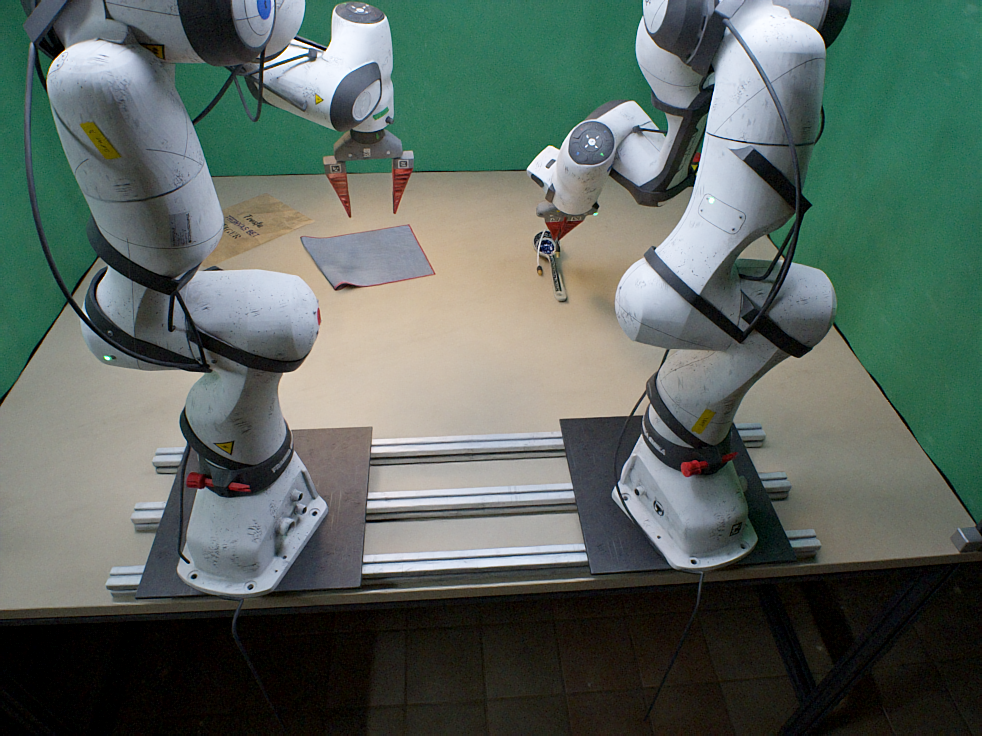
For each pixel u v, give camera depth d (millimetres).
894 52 1155
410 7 1578
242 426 789
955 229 1034
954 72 1018
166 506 956
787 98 620
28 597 882
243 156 1789
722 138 666
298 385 1205
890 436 1142
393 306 1389
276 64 876
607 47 1677
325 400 1178
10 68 1202
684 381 835
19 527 964
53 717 1186
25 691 1108
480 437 1080
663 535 929
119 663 1471
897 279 1173
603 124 1000
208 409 776
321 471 1012
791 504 1029
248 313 692
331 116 905
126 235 585
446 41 1638
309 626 1773
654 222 1678
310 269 1486
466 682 1672
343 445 1052
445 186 1798
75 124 512
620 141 1039
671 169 995
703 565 894
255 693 1637
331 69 887
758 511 974
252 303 694
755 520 962
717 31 638
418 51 1649
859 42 1247
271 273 726
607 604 1841
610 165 1025
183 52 543
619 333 1338
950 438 1060
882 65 1189
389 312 1373
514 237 1607
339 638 1751
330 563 895
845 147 1315
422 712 1615
